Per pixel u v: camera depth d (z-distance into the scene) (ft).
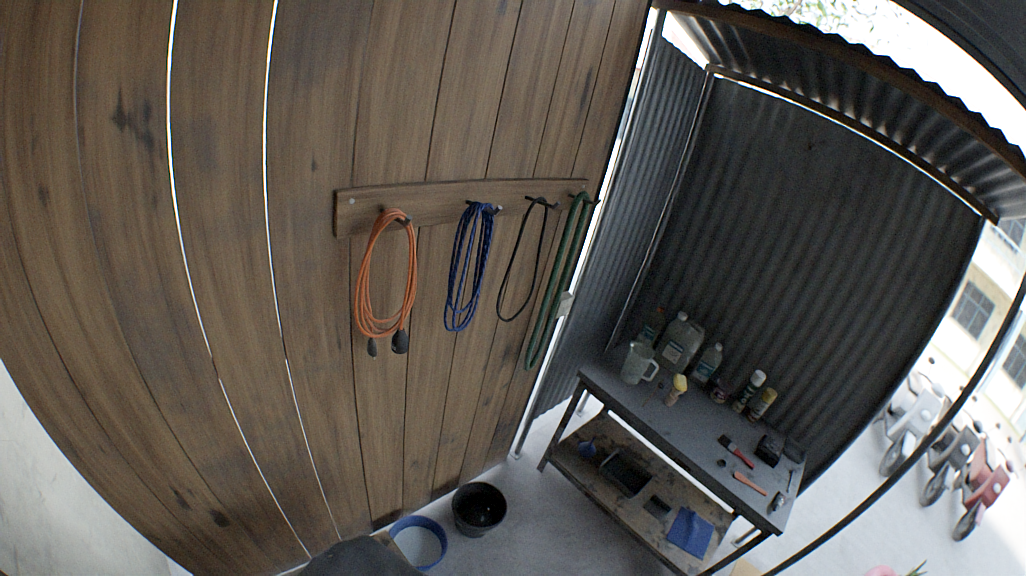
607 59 3.105
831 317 4.252
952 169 2.074
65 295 1.177
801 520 6.169
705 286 5.856
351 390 3.234
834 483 7.136
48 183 0.886
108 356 1.523
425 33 1.987
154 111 1.213
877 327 3.658
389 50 1.918
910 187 2.885
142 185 1.348
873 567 4.490
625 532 5.979
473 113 2.574
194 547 2.667
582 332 6.353
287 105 1.722
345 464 3.732
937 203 2.568
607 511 5.793
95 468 1.590
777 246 4.743
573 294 5.294
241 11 1.243
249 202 1.864
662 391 5.469
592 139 3.607
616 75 3.307
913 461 1.987
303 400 2.899
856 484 7.040
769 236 4.821
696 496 6.107
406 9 1.814
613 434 7.291
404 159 2.429
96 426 1.550
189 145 1.449
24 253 0.873
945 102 1.286
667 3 3.130
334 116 1.947
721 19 2.778
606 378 5.520
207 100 1.396
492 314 4.061
